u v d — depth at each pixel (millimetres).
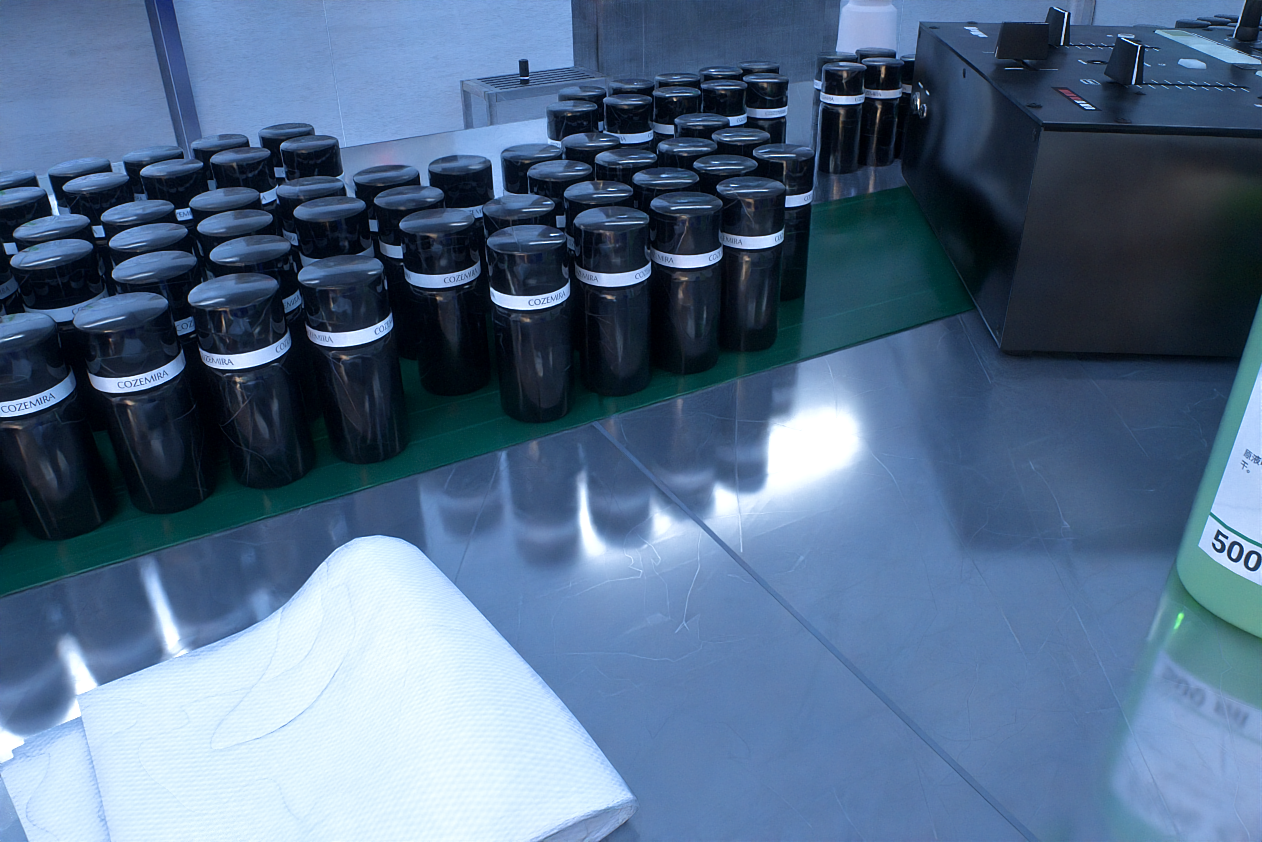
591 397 388
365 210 385
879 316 451
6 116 2490
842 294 474
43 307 342
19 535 313
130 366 294
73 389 300
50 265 336
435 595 254
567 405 374
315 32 2790
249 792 213
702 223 371
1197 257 380
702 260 378
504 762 206
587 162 459
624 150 449
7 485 305
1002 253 408
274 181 471
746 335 416
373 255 395
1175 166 362
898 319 448
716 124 491
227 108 2761
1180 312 392
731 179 406
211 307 299
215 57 2686
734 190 392
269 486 334
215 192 406
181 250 359
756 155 440
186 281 329
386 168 431
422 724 215
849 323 445
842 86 627
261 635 256
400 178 417
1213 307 390
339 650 243
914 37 3912
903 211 584
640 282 368
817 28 3658
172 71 2218
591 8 3225
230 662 248
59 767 222
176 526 316
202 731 228
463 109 3011
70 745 228
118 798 211
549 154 445
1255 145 355
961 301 465
